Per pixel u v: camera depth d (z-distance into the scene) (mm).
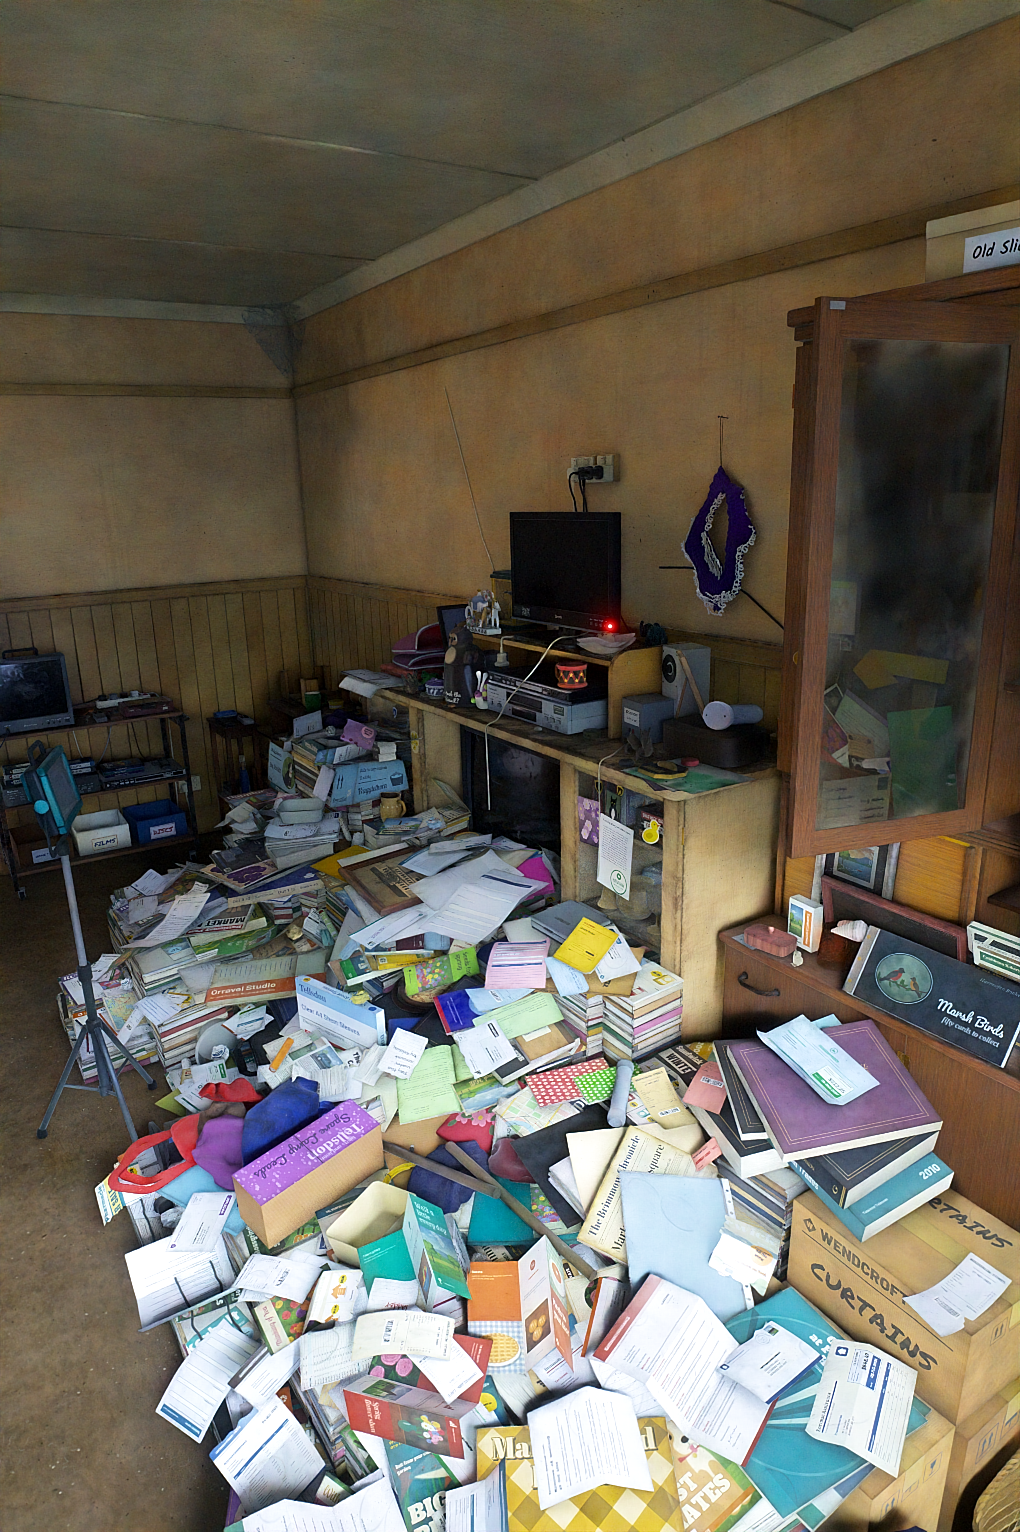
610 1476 1427
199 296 4512
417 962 2735
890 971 1930
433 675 3458
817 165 2202
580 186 2882
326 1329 1806
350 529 4766
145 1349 2061
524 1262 1794
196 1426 1805
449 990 2559
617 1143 2013
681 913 2335
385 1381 1633
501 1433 1532
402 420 4119
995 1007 1753
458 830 3354
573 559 2820
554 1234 1878
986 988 1778
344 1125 2170
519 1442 1518
